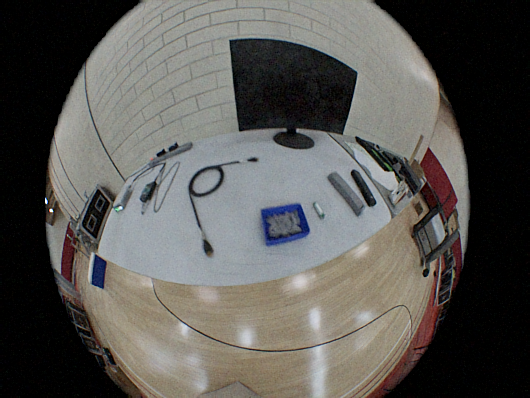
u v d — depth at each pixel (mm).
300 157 457
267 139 561
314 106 367
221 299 725
